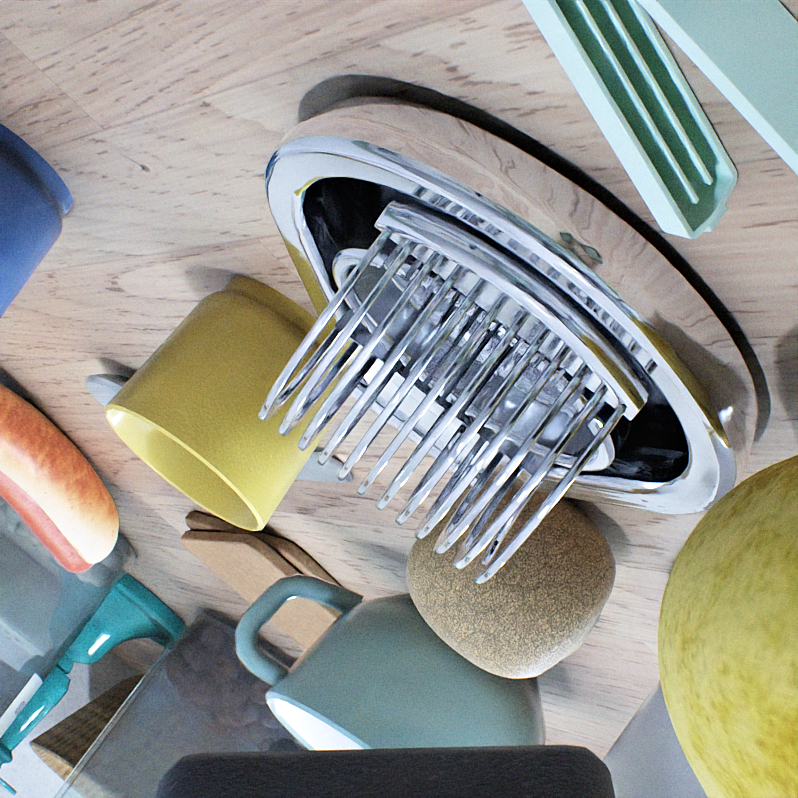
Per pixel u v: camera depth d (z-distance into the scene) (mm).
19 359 827
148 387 544
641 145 331
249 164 489
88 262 646
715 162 347
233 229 534
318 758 148
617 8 327
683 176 340
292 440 548
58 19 489
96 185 576
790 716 323
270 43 424
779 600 326
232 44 437
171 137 507
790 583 325
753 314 389
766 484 348
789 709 322
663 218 344
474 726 658
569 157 383
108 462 885
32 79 536
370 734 650
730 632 332
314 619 819
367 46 398
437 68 387
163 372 545
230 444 537
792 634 322
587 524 536
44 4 486
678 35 295
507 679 670
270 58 431
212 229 545
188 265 584
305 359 548
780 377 404
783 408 415
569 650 531
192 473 582
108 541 910
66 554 915
